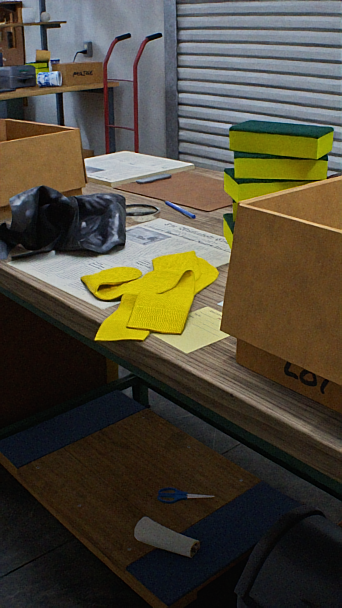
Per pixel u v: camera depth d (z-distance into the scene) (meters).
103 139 4.657
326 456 0.614
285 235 0.630
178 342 0.802
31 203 1.063
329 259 0.595
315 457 0.626
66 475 1.664
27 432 1.841
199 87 3.687
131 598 1.462
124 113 4.386
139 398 2.184
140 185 1.541
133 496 1.589
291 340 0.639
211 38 3.499
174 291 0.933
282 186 0.971
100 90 4.326
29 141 1.293
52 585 1.495
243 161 0.952
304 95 3.159
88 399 2.034
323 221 0.785
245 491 1.606
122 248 1.129
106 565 1.561
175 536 1.401
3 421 2.005
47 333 1.991
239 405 0.692
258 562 0.986
